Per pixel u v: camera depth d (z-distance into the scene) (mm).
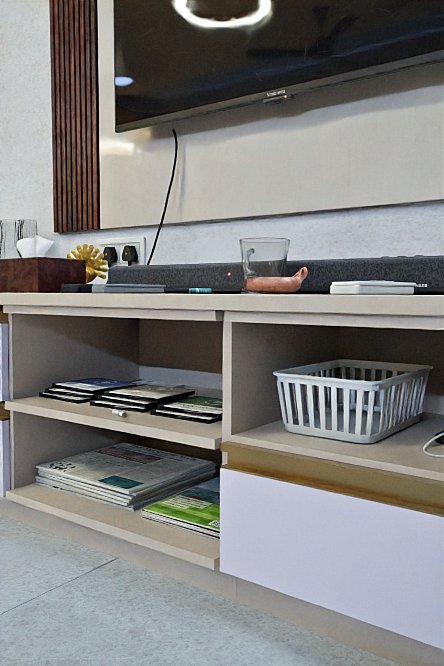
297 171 1337
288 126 1345
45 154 1879
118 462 1413
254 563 951
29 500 1290
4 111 1990
